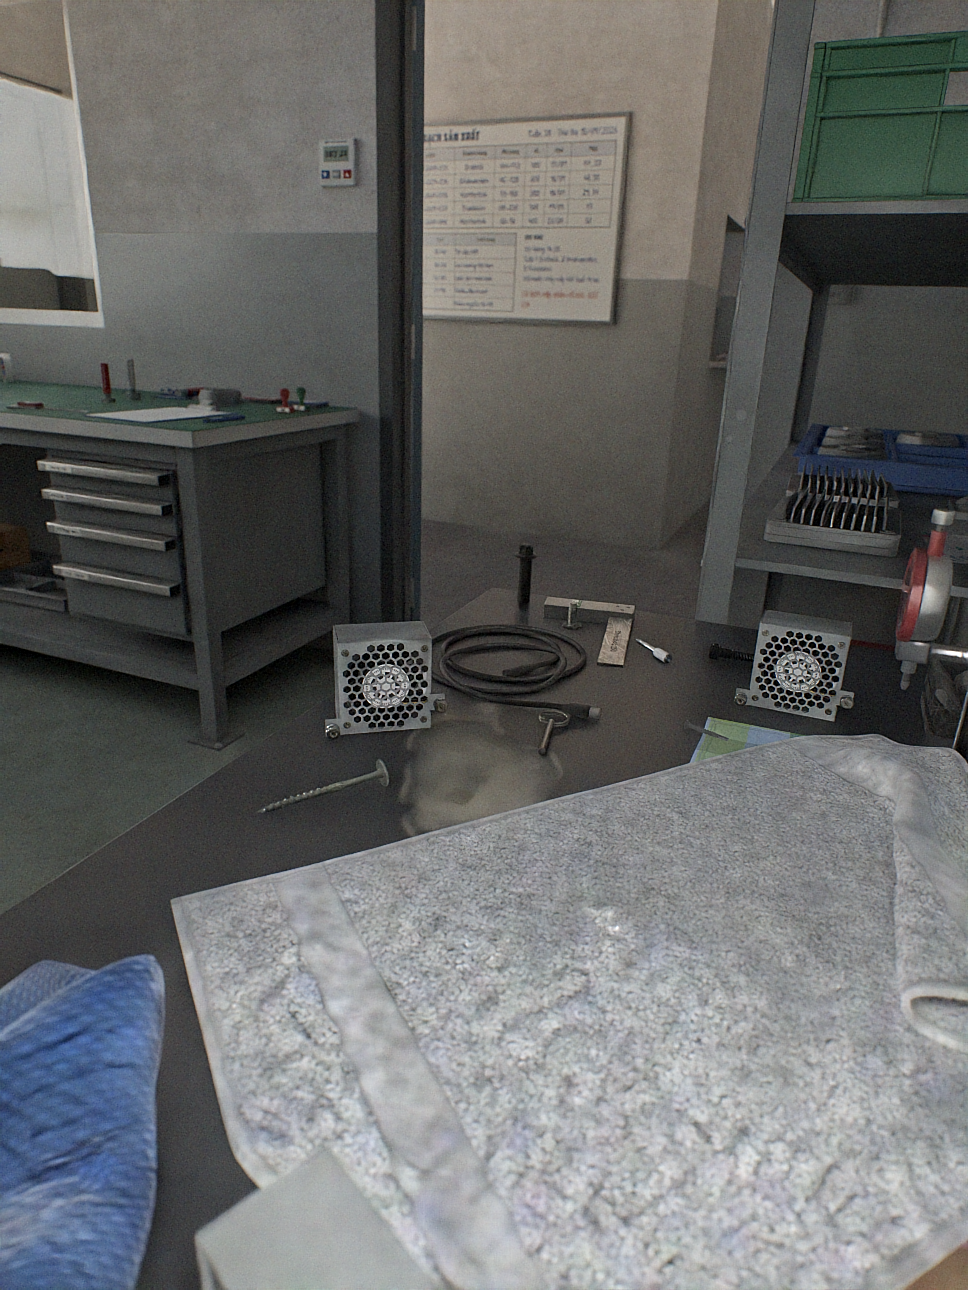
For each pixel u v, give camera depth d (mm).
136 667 2339
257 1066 364
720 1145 335
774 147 854
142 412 2260
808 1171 326
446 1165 324
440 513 4986
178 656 2366
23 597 2707
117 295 2874
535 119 4095
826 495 1271
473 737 670
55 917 454
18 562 3011
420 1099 351
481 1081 361
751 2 4379
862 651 887
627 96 3925
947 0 1794
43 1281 248
